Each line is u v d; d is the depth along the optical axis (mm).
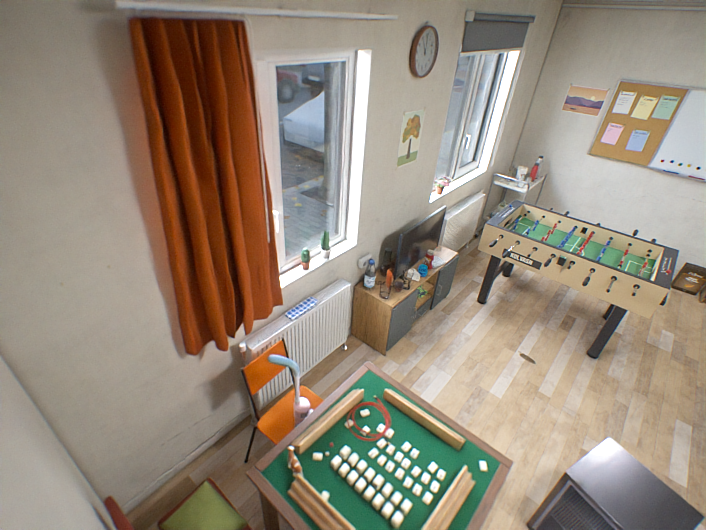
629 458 1906
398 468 1662
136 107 1329
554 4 3874
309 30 1745
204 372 2148
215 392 2295
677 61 3639
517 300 3900
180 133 1312
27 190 1193
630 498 1747
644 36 3718
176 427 2159
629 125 4050
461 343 3346
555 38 4181
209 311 1768
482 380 3018
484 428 2667
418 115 2761
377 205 2844
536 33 3829
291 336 2450
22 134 1130
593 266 2973
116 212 1422
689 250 4155
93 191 1335
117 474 1966
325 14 1638
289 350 2497
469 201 4111
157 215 1550
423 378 3004
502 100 3962
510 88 3906
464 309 3737
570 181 4645
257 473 1612
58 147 1208
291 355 2553
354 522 1480
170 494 2215
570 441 2621
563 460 2505
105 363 1648
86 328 1519
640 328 3637
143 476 2119
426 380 2989
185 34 1196
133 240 1516
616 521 1664
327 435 1772
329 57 2054
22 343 1364
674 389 3047
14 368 1379
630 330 3606
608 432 2695
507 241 3361
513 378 3051
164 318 1786
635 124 4015
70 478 1187
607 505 1716
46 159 1197
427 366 3108
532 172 4562
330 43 1869
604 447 1947
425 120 2869
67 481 1069
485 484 1625
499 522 2179
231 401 2456
